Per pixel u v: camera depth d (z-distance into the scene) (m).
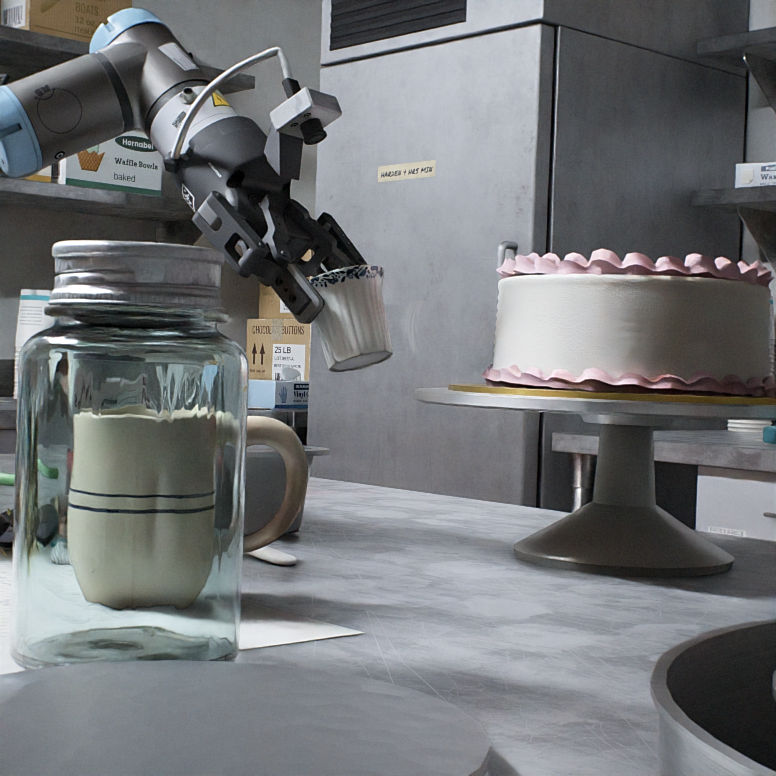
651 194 3.122
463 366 3.007
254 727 0.461
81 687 0.506
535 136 2.867
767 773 0.226
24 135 0.986
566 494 2.966
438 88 3.078
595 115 2.983
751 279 0.917
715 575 0.925
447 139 3.054
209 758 0.423
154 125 1.014
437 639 0.678
